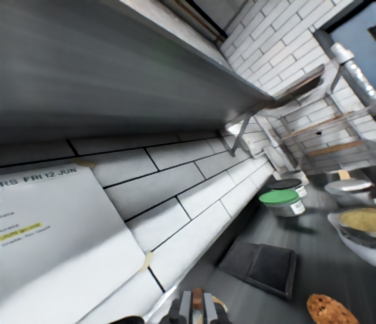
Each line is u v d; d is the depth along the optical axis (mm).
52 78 135
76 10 96
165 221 307
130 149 334
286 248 280
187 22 1179
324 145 1244
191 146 480
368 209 201
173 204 338
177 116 329
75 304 178
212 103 330
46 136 220
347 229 178
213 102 326
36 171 209
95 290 194
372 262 170
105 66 143
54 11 93
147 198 304
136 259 237
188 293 86
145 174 327
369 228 176
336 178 530
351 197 307
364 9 887
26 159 214
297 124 1309
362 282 190
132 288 225
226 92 301
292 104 1042
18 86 131
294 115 1296
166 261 273
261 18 1172
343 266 219
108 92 179
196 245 328
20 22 92
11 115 159
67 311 172
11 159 204
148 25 124
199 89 250
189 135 500
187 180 400
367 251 168
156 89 207
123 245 234
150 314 212
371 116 1004
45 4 88
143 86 191
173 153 413
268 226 395
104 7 100
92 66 138
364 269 205
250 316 199
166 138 421
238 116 528
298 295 203
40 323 158
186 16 1137
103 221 232
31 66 119
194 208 371
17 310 153
